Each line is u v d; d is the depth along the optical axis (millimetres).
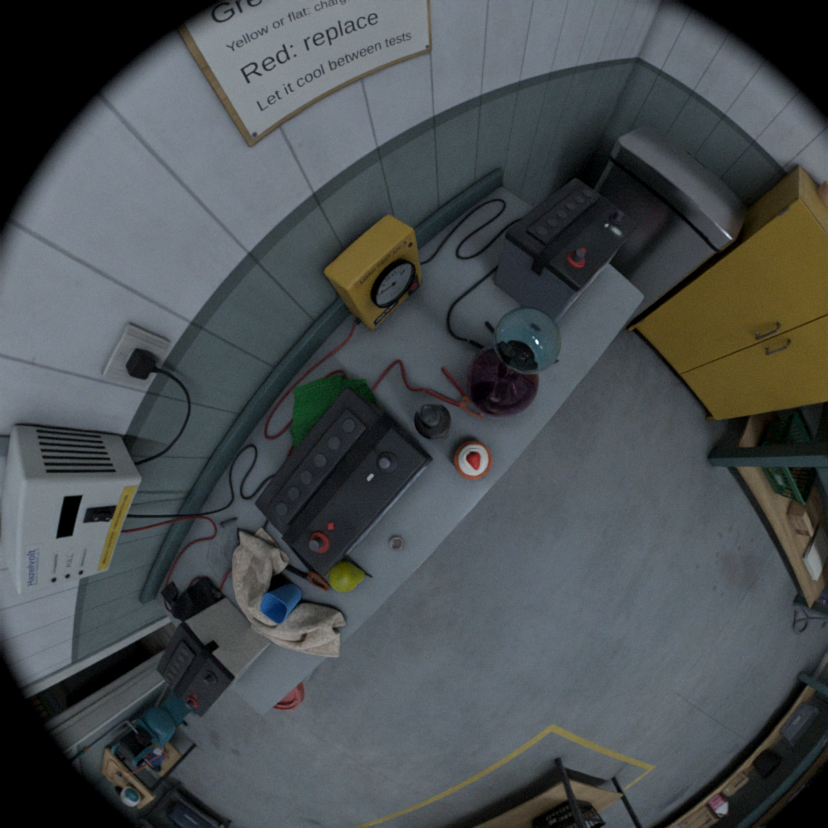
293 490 460
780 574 1334
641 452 1388
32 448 151
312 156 304
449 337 686
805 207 304
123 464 305
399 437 476
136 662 1313
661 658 1322
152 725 881
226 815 1192
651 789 1232
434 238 700
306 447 476
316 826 1223
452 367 682
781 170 399
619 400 1401
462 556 1367
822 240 320
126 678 882
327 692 1325
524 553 1367
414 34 189
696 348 1094
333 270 490
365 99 268
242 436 651
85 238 130
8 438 124
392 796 1268
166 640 1333
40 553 160
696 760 1241
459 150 505
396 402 678
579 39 297
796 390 732
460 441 673
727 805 797
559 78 422
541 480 1384
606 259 494
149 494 477
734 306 774
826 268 361
